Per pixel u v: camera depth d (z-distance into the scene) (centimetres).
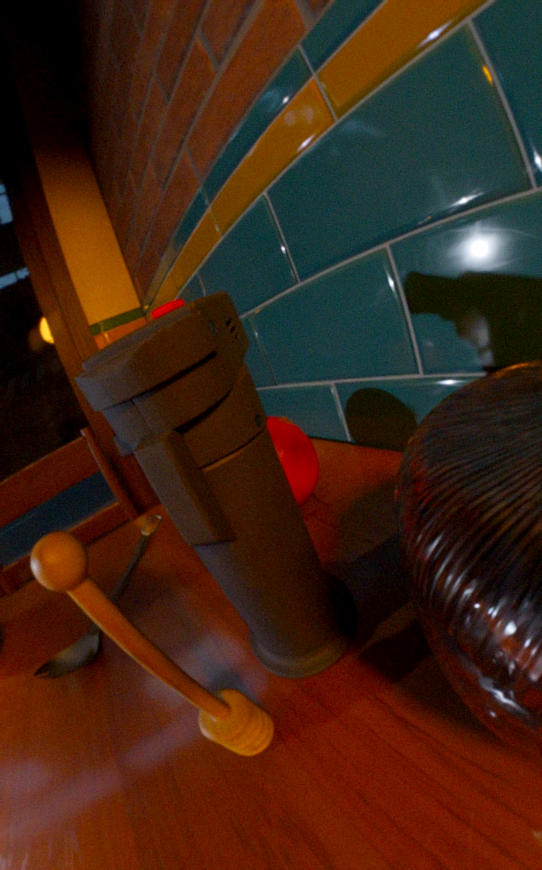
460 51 6.3
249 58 13.3
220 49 13.9
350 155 14.4
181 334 5.7
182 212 33.5
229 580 8.9
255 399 8.2
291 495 9.5
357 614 12.3
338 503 21.2
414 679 8.5
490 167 9.4
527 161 8.0
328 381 29.2
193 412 6.4
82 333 61.9
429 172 11.8
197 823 5.3
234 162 21.8
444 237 13.6
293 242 22.7
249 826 5.1
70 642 15.1
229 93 16.9
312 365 29.6
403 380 21.9
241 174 22.1
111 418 6.4
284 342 31.2
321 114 13.6
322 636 10.6
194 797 6.1
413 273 16.5
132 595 18.6
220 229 29.1
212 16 11.8
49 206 49.9
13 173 46.2
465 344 16.2
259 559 8.5
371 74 9.7
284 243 23.9
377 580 13.7
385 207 15.2
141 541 24.9
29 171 44.0
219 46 13.7
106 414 6.4
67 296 58.1
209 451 7.1
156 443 6.1
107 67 25.5
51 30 30.8
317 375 29.7
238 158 21.1
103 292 63.2
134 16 15.9
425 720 6.9
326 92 12.2
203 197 28.2
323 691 9.3
